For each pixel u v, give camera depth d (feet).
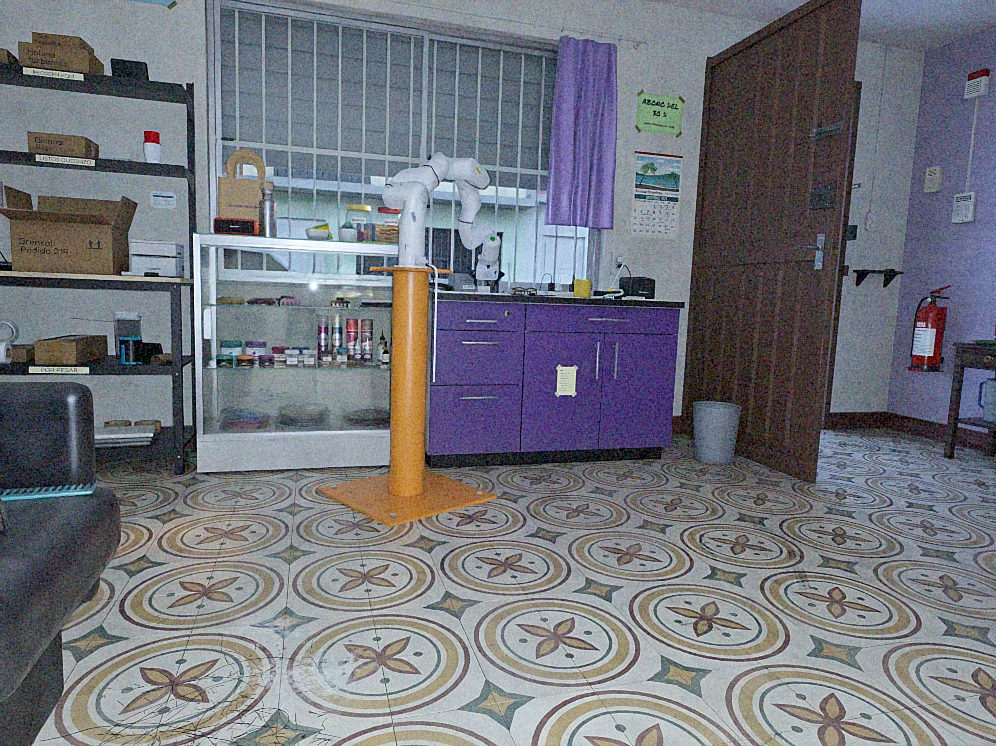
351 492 7.938
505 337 9.221
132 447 8.471
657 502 8.121
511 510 7.609
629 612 5.224
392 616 5.020
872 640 4.922
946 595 5.756
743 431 10.594
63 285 7.910
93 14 8.885
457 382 9.099
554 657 4.529
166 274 8.679
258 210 9.152
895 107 12.886
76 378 9.361
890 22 11.627
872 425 13.682
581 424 9.730
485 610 5.169
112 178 9.186
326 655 4.450
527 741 3.663
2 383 3.487
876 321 13.403
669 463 10.109
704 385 11.622
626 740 3.701
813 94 9.098
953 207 12.255
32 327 9.128
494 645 4.655
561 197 11.010
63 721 3.687
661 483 8.979
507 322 9.202
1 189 8.793
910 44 12.553
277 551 6.176
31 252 8.024
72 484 3.566
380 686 4.125
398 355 7.668
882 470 10.161
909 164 13.156
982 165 11.811
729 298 10.959
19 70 7.925
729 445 10.069
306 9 9.798
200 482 8.250
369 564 5.961
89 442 3.623
